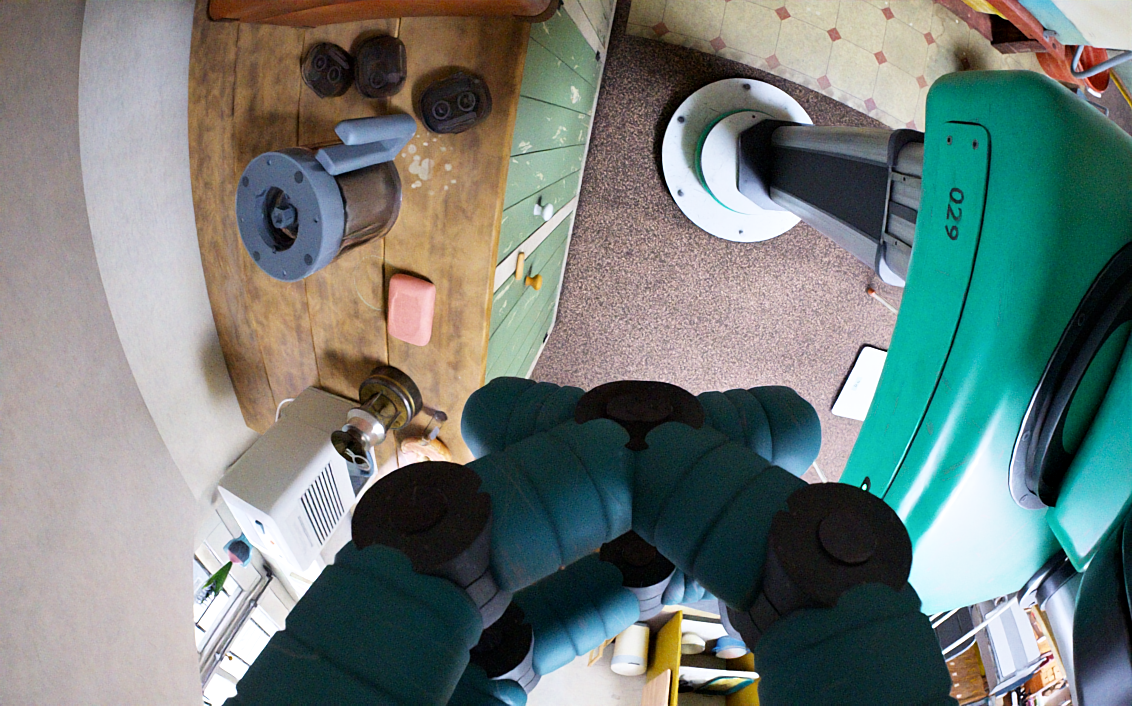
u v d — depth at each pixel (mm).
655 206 1170
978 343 91
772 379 1372
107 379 384
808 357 1295
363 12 298
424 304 494
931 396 117
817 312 1208
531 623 65
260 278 566
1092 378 66
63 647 133
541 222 785
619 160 1121
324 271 532
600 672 2369
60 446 243
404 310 503
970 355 95
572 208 1140
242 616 859
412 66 367
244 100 409
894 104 797
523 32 333
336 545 1349
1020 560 118
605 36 865
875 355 1198
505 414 64
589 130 1056
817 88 858
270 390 707
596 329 1428
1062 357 68
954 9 521
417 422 643
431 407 618
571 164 928
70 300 289
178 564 484
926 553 127
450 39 345
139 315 469
